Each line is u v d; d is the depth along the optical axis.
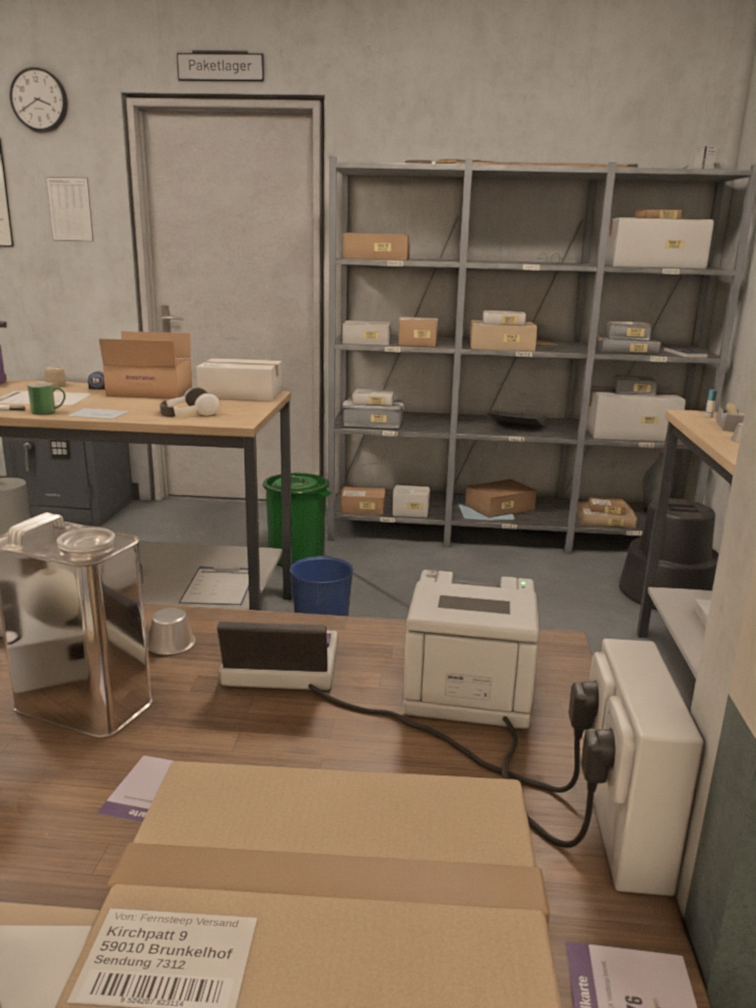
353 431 3.739
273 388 2.865
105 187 3.921
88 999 0.510
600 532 3.793
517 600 1.065
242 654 1.086
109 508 4.134
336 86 3.680
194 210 4.009
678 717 0.752
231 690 1.108
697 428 2.521
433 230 3.849
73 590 0.934
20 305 4.154
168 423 2.493
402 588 3.422
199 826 0.661
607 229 3.348
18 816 0.862
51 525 1.046
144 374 2.824
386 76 3.648
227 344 4.218
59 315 4.153
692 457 4.045
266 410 2.709
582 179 3.687
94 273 4.065
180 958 0.540
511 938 0.563
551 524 3.832
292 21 3.609
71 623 0.952
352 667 1.175
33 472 3.979
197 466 4.461
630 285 3.850
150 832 0.653
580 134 3.655
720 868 0.673
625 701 0.781
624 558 3.807
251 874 0.613
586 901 0.770
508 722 1.021
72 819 0.860
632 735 0.740
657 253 3.386
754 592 0.632
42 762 0.950
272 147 3.879
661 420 3.631
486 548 3.886
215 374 2.832
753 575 0.635
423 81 3.641
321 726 1.033
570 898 0.773
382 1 3.551
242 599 2.784
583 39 3.529
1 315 4.181
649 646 0.882
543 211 3.777
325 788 0.710
